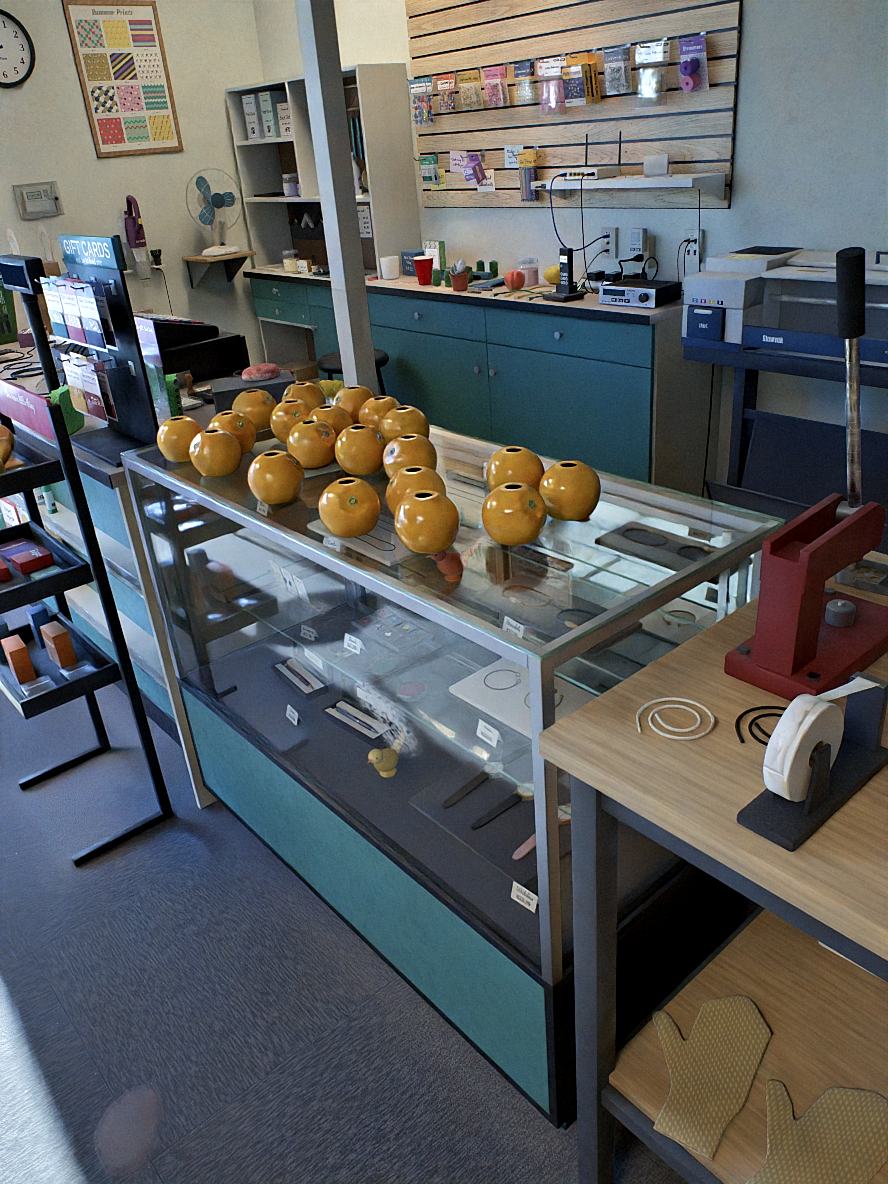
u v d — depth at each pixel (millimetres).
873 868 807
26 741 2682
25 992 1866
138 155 4589
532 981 1327
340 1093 1615
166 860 2183
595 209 3548
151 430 2012
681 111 3109
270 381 2224
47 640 2195
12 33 4075
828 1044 1285
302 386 1946
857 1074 1243
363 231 4679
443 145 4019
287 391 1964
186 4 4524
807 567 972
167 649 2139
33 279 2117
